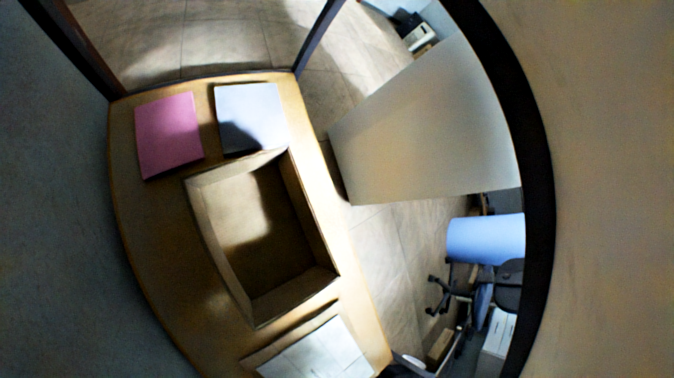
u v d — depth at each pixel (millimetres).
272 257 419
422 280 1061
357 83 1013
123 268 215
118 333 115
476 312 698
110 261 181
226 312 323
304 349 380
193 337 256
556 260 108
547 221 129
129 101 248
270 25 734
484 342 753
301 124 537
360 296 547
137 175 261
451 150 344
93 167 185
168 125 304
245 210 405
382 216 921
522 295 160
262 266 400
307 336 397
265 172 449
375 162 566
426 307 1064
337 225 547
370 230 860
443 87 311
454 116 314
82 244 118
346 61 1005
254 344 334
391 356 579
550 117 86
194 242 324
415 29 1517
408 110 409
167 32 417
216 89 374
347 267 540
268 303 329
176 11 429
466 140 307
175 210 310
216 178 329
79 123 136
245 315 246
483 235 1050
